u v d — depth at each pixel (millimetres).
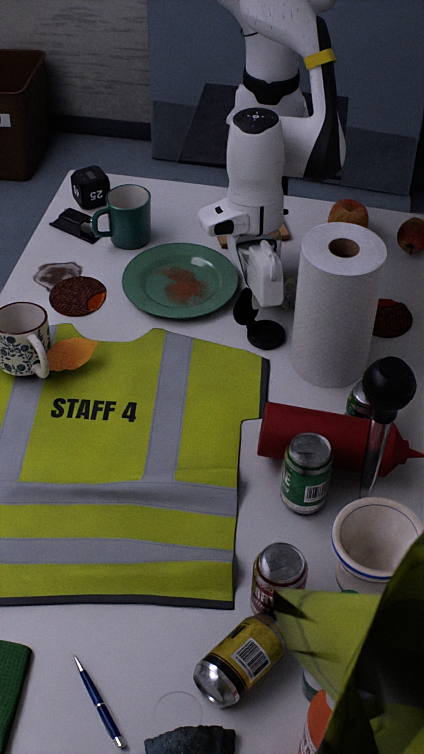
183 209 1758
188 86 2938
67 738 1038
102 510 1269
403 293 1593
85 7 2935
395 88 2763
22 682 1083
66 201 1777
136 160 3179
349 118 2880
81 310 1550
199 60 2859
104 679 1094
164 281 1603
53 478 1305
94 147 3239
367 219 1663
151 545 1230
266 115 1338
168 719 1058
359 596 287
